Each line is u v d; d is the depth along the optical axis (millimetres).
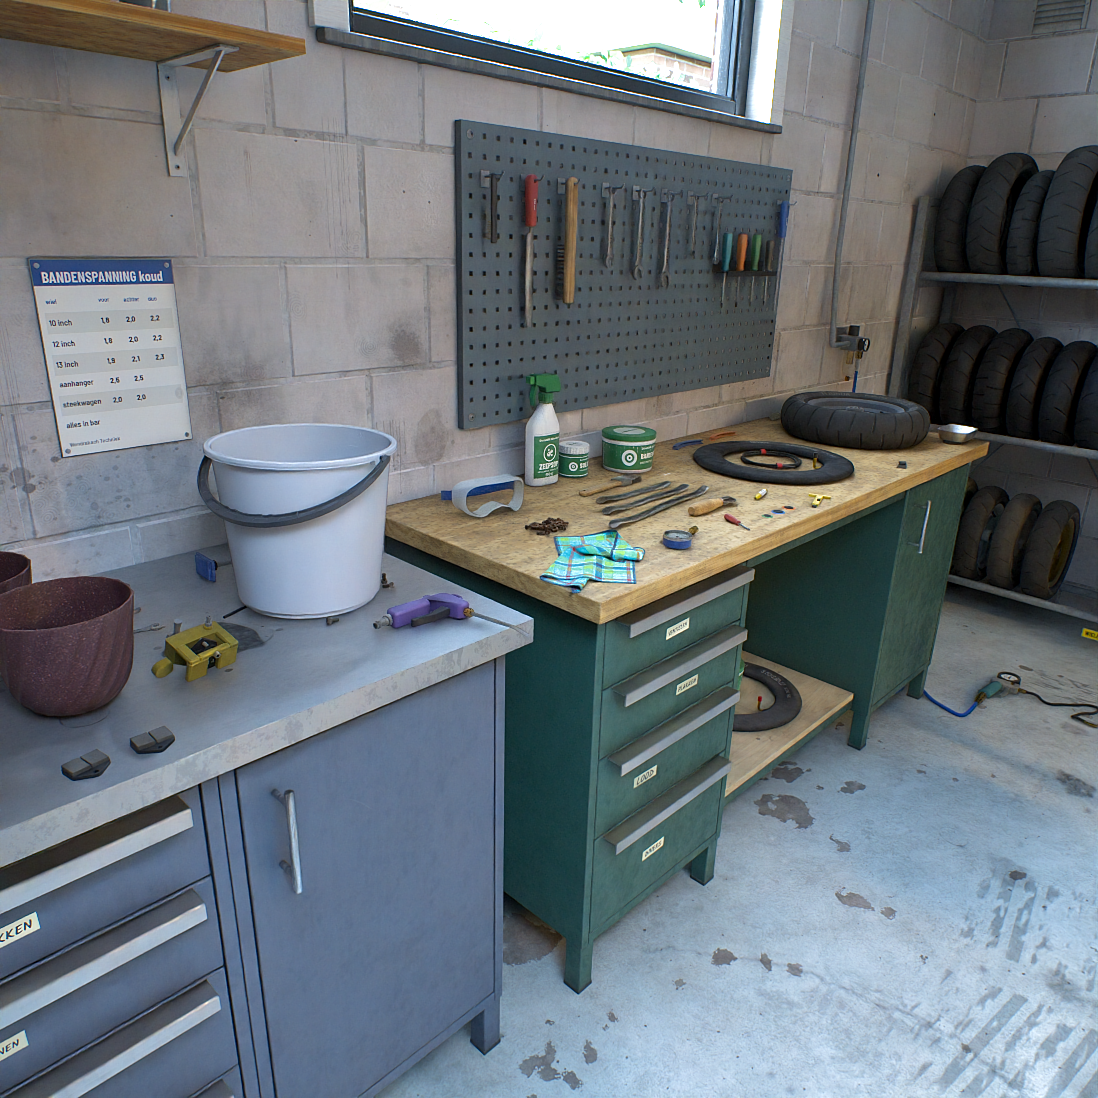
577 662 1467
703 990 1715
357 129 1539
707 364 2491
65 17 1015
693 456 2293
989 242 3093
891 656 2525
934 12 2979
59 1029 931
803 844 2145
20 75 1162
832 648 2535
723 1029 1630
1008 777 2441
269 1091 1187
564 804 1583
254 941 1098
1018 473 3648
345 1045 1276
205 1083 1100
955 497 2571
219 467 1192
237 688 1066
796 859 2091
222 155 1382
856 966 1782
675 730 1631
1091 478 3454
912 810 2286
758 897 1966
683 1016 1656
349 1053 1287
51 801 845
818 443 2488
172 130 1312
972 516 3401
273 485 1162
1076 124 3212
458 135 1681
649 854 1749
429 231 1707
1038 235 2985
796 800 2315
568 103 1881
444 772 1277
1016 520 3309
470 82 1685
